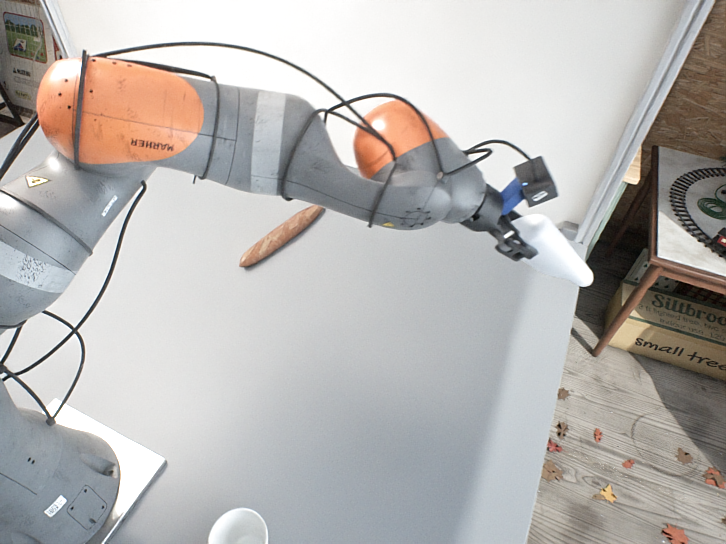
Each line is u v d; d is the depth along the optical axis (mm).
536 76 1114
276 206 1406
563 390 1919
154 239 1304
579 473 1702
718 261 1543
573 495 1651
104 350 1067
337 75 1338
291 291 1193
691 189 1795
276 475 896
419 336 1112
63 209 576
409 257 1280
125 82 514
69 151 544
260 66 1427
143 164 571
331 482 890
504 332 1125
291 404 992
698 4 871
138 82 521
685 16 885
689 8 874
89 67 507
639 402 1892
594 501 1638
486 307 1173
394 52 1222
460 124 1281
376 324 1132
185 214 1375
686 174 1845
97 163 563
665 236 1617
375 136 613
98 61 515
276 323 1128
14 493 658
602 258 2422
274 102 592
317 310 1156
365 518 849
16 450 613
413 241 1321
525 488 889
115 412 970
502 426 970
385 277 1231
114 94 508
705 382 1957
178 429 950
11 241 534
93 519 802
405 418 977
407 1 1122
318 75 1364
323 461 915
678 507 1628
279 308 1157
